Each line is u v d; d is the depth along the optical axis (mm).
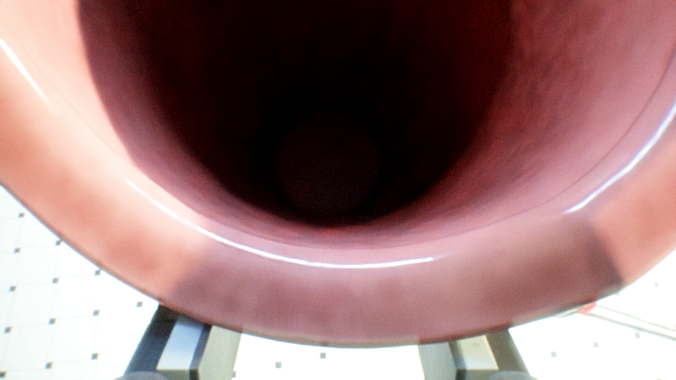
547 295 73
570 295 71
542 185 88
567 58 115
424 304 80
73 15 101
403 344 81
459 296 78
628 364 486
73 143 82
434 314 80
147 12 135
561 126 103
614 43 98
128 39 124
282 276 85
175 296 85
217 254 86
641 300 517
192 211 89
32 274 540
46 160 81
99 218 84
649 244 69
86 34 104
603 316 509
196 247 86
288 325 84
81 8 104
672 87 75
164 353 81
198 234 86
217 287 85
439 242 82
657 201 70
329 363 491
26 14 86
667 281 526
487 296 77
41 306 522
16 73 77
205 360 82
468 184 129
